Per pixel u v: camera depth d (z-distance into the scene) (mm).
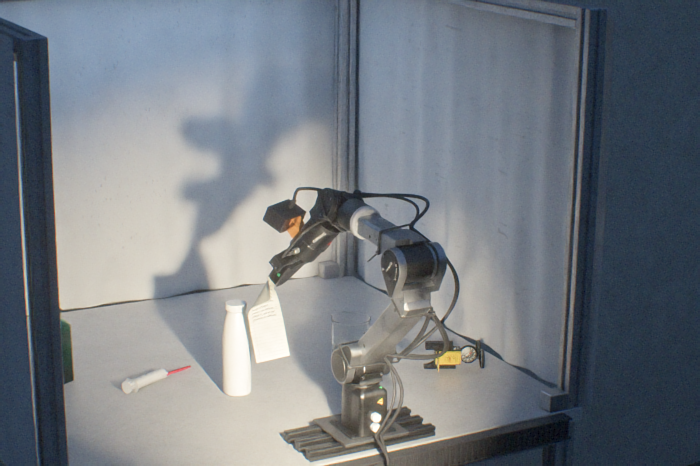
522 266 2831
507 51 2784
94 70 3087
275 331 2646
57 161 3098
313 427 2522
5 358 2259
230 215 3328
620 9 3821
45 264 2089
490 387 2769
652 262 4112
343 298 3305
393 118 3242
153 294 3279
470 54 2909
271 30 3265
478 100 2910
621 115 3915
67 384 2747
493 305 2959
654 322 4177
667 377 4264
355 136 3424
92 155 3132
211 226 3316
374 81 3282
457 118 2975
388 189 3301
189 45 3182
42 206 2064
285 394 2720
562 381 2667
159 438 2504
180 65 3182
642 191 4023
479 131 2923
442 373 2840
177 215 3267
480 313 3009
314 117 3376
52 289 2094
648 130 3978
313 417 2611
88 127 3109
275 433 2537
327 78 3372
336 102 3365
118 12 3072
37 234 2061
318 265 3466
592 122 2525
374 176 3335
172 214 3257
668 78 3968
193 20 3168
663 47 3930
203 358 2903
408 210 3218
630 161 3973
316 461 2423
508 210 2849
